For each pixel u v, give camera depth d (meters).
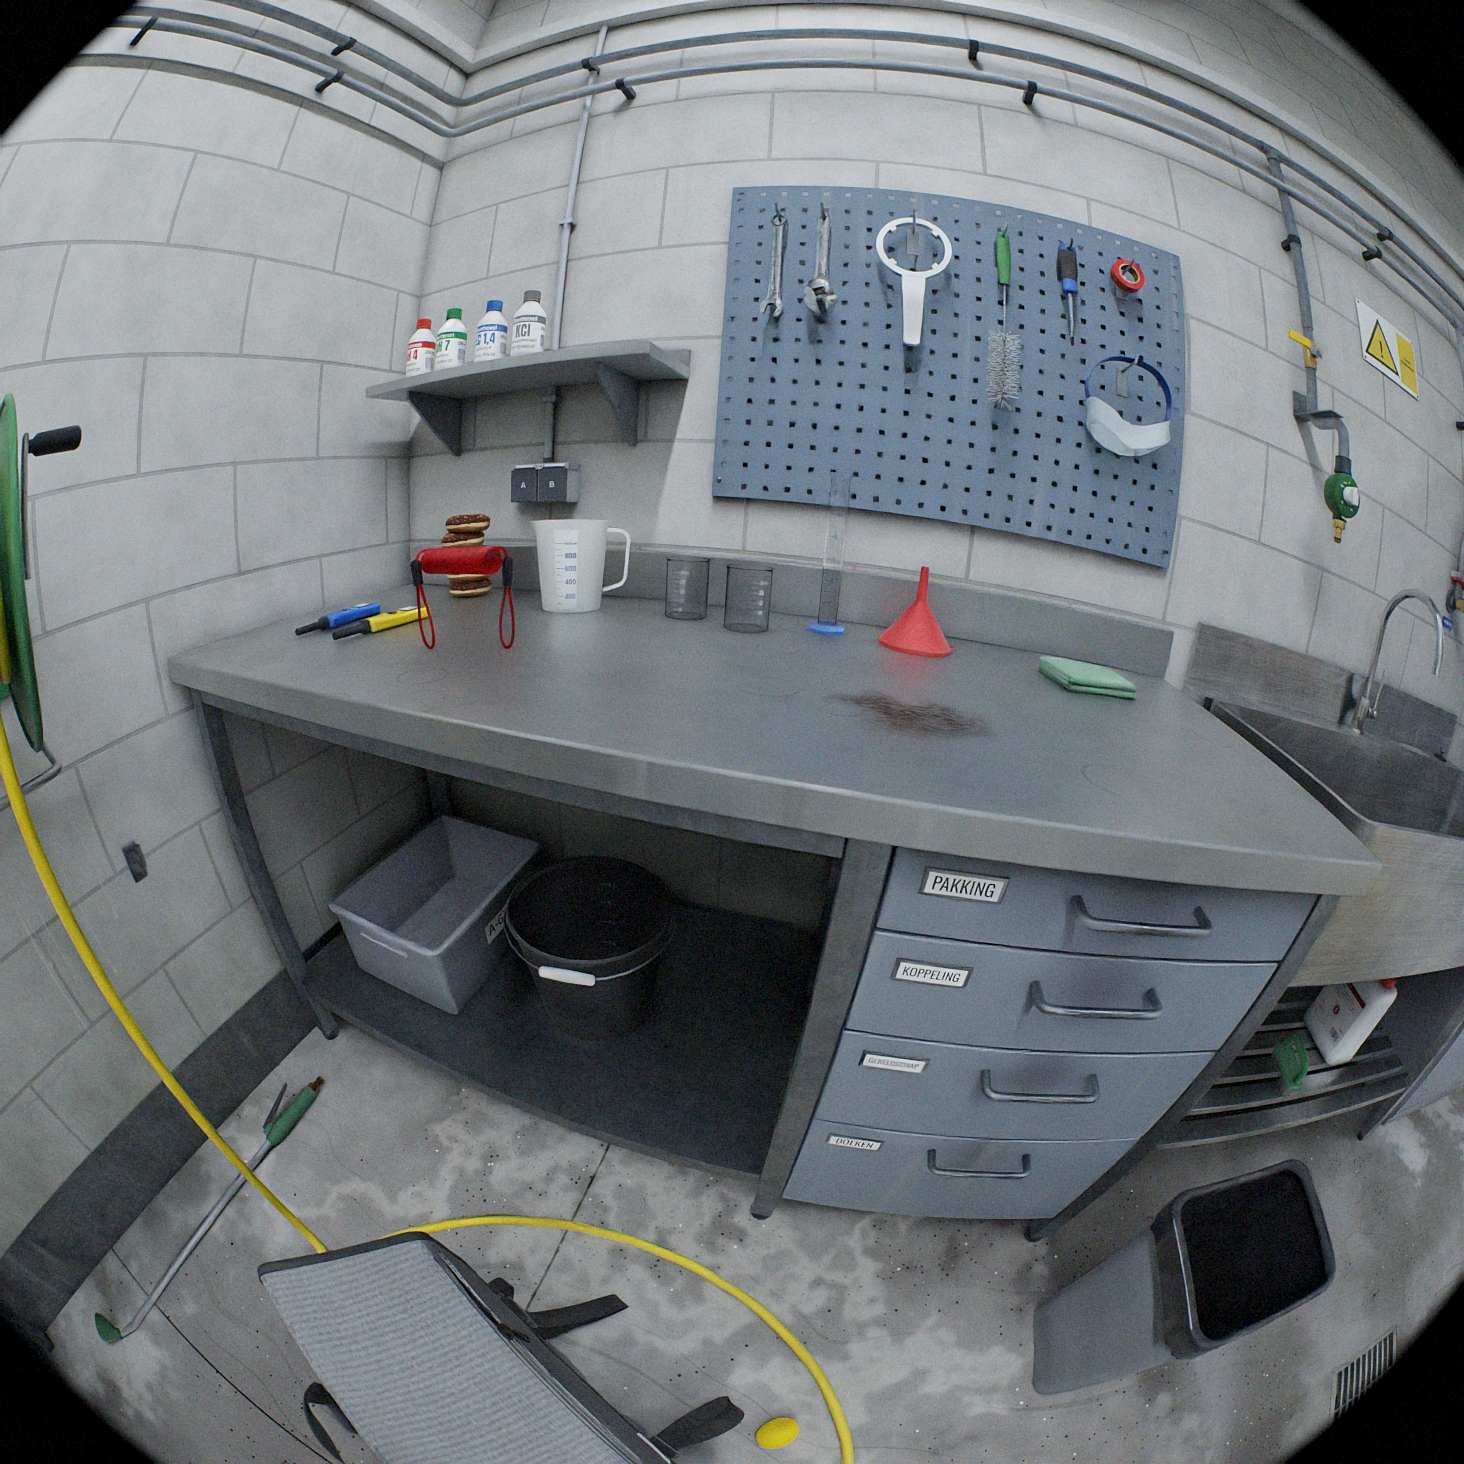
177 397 0.524
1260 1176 0.350
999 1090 0.523
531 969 0.881
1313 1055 0.661
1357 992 0.606
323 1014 0.969
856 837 0.419
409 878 1.156
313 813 1.022
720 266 0.825
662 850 1.296
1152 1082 0.470
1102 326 0.687
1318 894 0.345
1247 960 0.397
